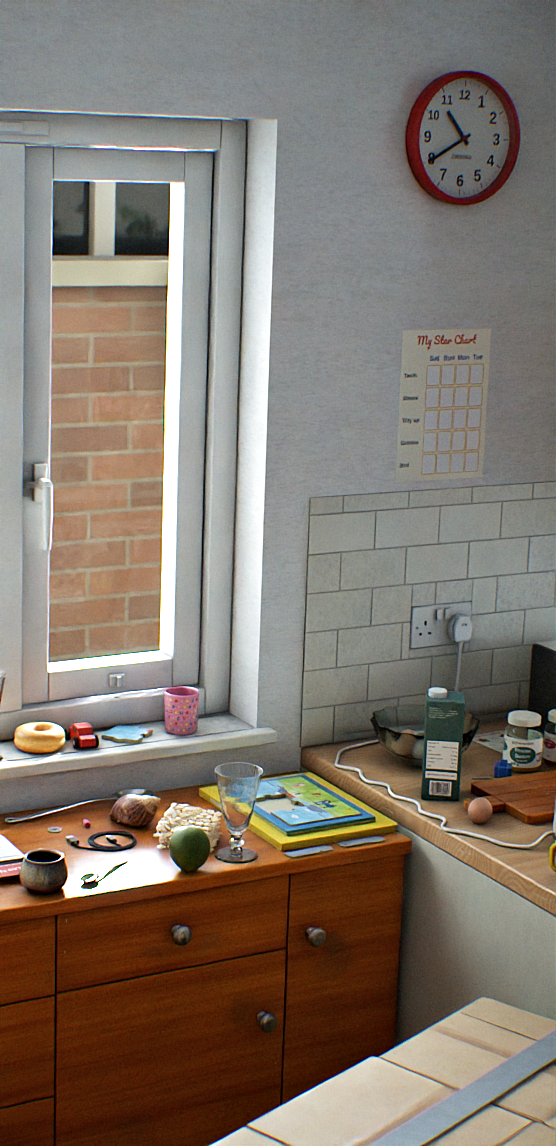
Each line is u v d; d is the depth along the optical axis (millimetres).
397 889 3455
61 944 3133
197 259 3605
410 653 3876
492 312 3803
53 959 3132
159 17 3323
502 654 3994
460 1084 2468
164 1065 3286
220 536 3733
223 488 3714
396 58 3572
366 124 3571
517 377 3867
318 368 3633
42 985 3132
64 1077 3191
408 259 3680
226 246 3605
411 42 3581
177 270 3612
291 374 3607
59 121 3389
